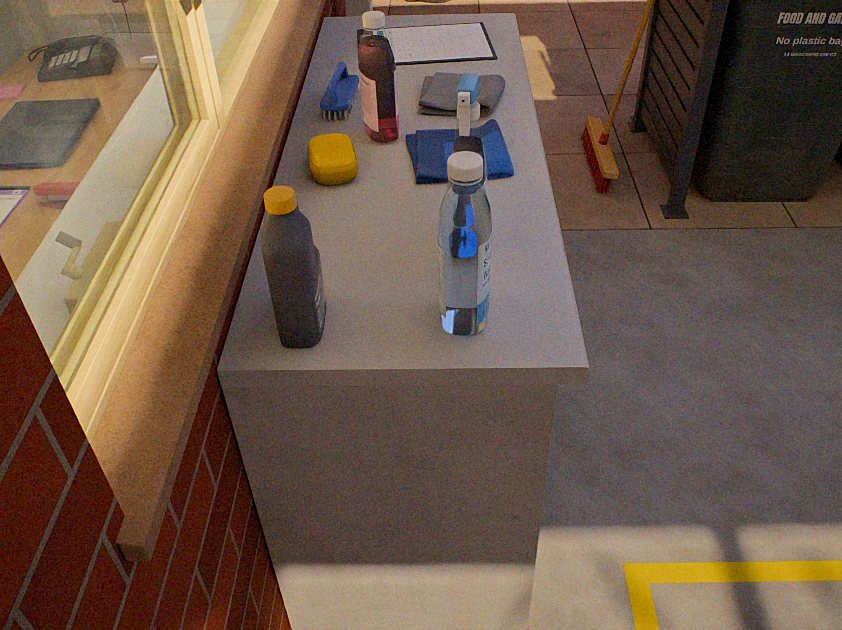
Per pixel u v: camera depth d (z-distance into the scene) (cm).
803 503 191.1
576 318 110.5
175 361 90.9
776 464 200.3
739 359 229.8
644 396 219.6
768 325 240.7
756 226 281.0
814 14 239.6
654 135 311.7
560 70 386.4
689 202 293.9
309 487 121.0
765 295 251.6
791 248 270.5
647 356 231.8
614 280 259.4
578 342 106.7
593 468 201.1
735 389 220.7
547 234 126.1
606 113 350.3
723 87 262.3
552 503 193.3
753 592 173.6
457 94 106.9
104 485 70.6
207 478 101.2
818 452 202.9
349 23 198.8
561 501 193.7
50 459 60.9
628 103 357.4
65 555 63.0
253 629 123.6
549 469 201.3
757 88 258.8
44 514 59.8
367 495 122.2
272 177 141.9
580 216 288.5
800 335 236.9
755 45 247.9
